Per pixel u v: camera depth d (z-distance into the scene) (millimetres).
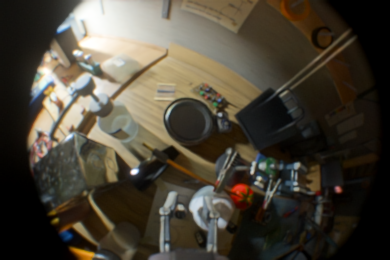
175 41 258
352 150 232
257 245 156
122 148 156
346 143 242
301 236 180
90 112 142
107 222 89
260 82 298
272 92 180
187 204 162
